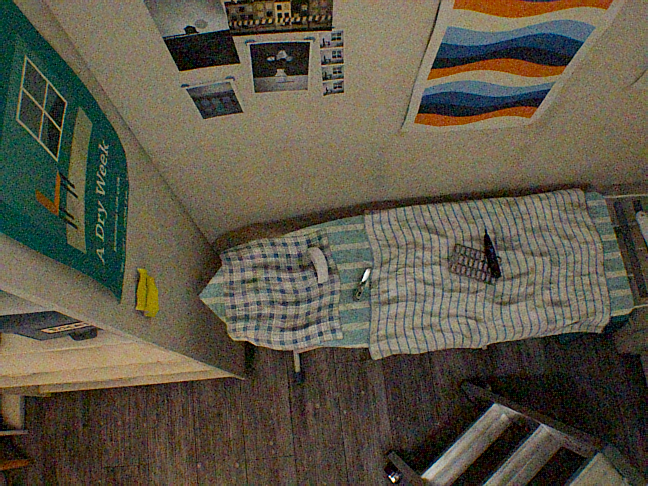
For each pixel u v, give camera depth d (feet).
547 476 6.093
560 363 6.556
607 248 4.090
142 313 2.840
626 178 4.621
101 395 6.321
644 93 3.184
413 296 3.931
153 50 2.339
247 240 5.066
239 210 4.321
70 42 2.171
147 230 3.091
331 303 3.901
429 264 4.017
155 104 2.750
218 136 3.157
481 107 3.158
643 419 6.322
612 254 4.073
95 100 2.308
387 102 3.019
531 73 2.846
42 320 2.571
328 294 3.924
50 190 1.880
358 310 3.892
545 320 3.875
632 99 3.247
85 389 6.085
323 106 2.984
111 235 2.434
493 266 3.838
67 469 6.011
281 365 6.500
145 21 2.154
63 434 6.148
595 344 6.643
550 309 3.911
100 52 2.294
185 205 4.087
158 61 2.419
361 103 2.999
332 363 6.520
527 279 3.990
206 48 2.367
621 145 3.919
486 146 3.708
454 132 3.457
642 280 4.035
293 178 3.859
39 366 4.049
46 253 1.776
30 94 1.758
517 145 3.743
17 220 1.618
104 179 2.421
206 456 6.118
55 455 6.060
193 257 4.250
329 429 6.255
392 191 4.317
